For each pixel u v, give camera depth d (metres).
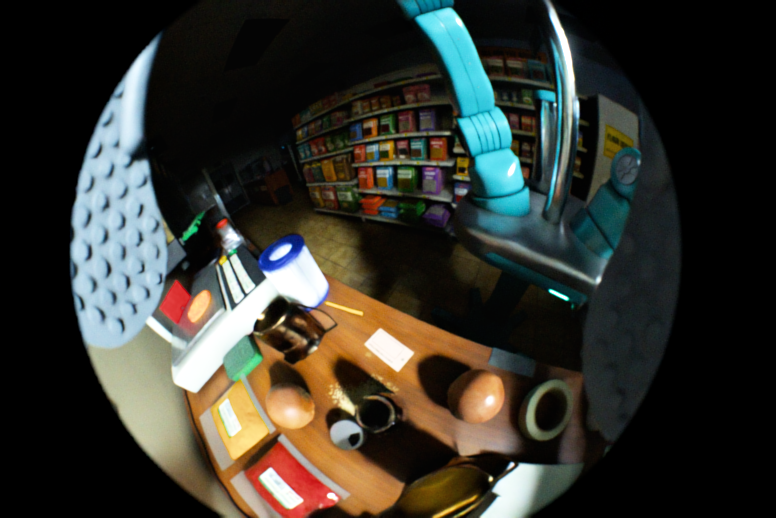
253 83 1.718
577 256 0.172
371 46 1.734
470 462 0.066
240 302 0.281
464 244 0.359
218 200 3.566
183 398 0.138
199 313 0.237
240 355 0.239
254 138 5.302
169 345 0.230
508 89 0.767
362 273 1.680
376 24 1.025
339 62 2.217
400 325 0.288
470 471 0.063
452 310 1.180
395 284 1.496
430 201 2.099
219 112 1.970
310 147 2.310
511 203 0.278
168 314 0.201
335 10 0.597
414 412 0.170
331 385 0.220
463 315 1.124
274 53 1.125
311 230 2.618
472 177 0.328
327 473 0.097
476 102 0.210
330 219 2.767
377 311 0.321
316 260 1.990
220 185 7.539
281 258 0.281
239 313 0.276
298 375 0.237
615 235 0.101
